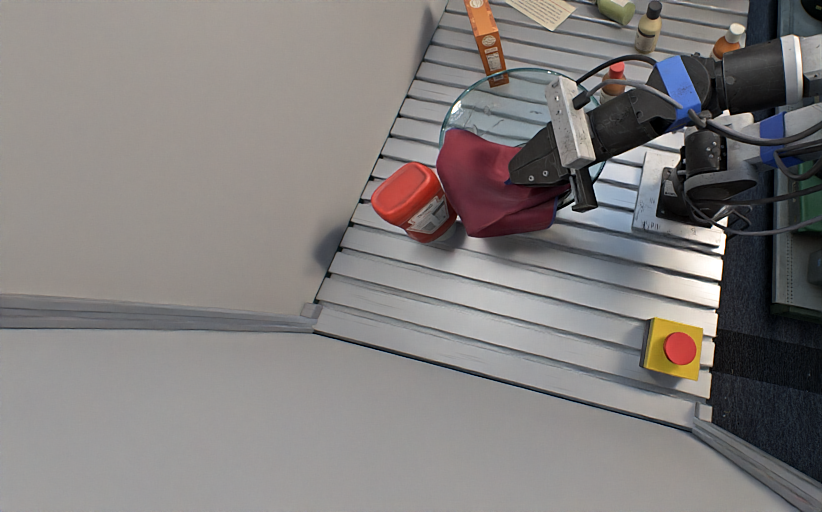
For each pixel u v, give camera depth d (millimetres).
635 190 652
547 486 200
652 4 651
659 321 516
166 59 336
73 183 300
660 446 375
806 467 1247
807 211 1258
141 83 324
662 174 629
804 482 284
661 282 587
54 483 122
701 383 539
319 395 262
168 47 336
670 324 515
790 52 310
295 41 451
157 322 357
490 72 668
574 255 602
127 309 333
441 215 543
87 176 306
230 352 328
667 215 604
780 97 326
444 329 565
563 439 306
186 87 354
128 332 327
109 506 116
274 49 428
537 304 577
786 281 1283
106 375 219
